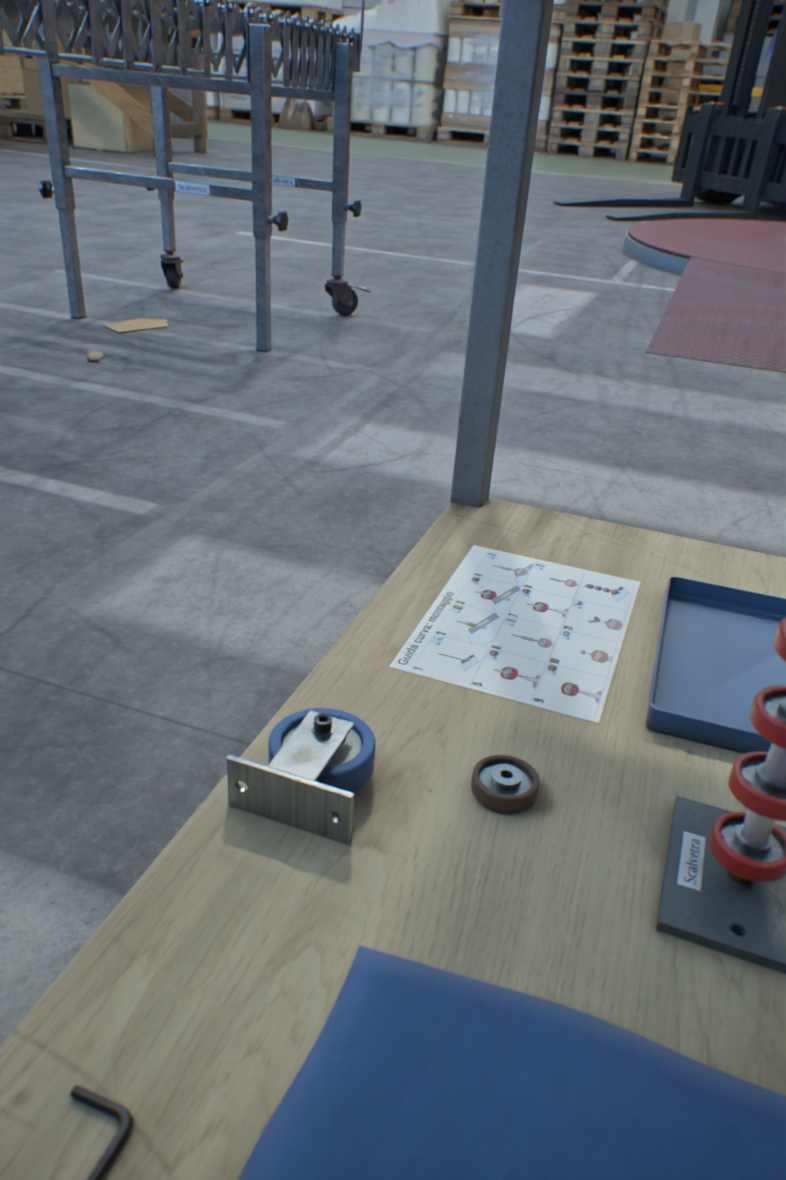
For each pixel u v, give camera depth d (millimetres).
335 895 553
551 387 2148
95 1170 406
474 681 759
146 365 2091
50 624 1122
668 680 776
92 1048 460
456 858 586
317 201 4860
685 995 509
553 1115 443
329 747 608
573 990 507
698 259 3446
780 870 546
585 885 573
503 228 920
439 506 1509
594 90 8932
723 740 698
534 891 566
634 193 6280
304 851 583
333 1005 486
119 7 1567
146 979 496
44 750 920
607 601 893
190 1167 415
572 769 670
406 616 845
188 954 511
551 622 851
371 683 748
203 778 898
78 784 880
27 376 1961
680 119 8640
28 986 690
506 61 853
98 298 2625
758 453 1833
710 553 1003
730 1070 473
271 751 615
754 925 545
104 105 6241
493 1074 458
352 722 647
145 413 1810
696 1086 461
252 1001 488
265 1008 485
